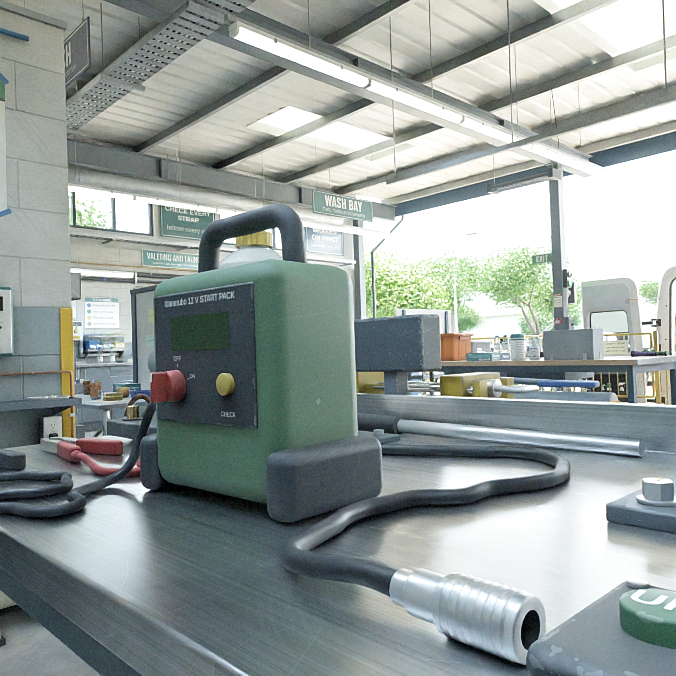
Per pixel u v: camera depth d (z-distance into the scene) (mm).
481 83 7606
